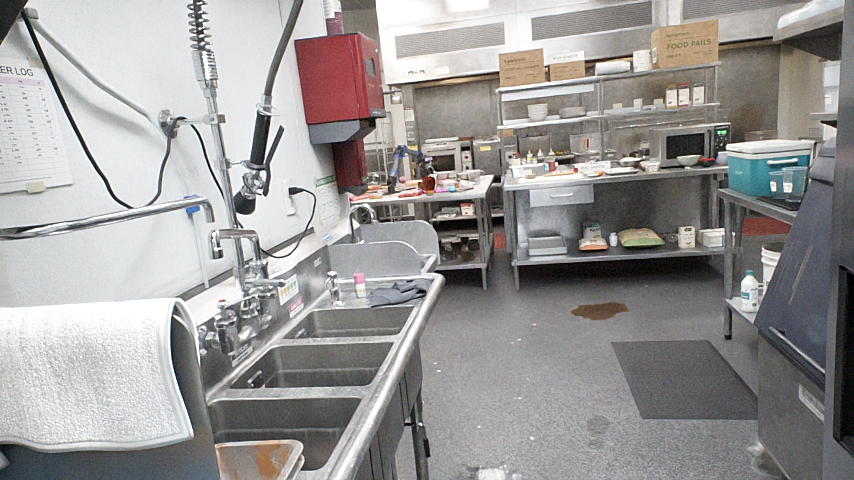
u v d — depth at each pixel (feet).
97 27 3.471
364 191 7.738
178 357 1.500
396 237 7.950
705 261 16.391
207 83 3.901
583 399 9.196
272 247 5.538
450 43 21.730
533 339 11.881
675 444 7.763
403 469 7.794
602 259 14.771
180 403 1.473
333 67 6.437
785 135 24.257
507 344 11.753
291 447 2.771
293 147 6.237
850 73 3.489
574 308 13.527
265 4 5.792
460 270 18.166
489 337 12.236
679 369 9.870
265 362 4.802
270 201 5.592
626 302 13.587
